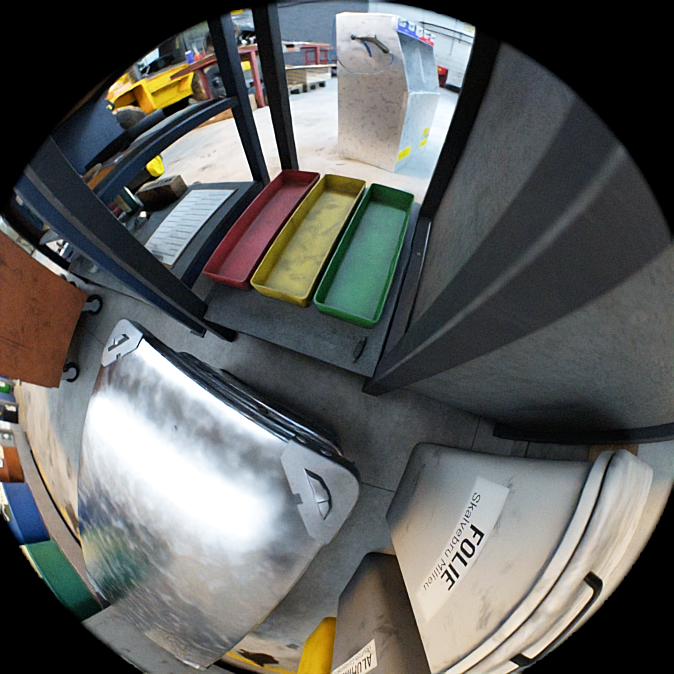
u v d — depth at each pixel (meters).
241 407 0.221
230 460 0.195
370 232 0.461
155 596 0.131
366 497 0.495
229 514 0.181
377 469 0.511
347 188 0.492
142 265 0.231
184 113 0.181
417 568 0.222
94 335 0.616
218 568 0.163
